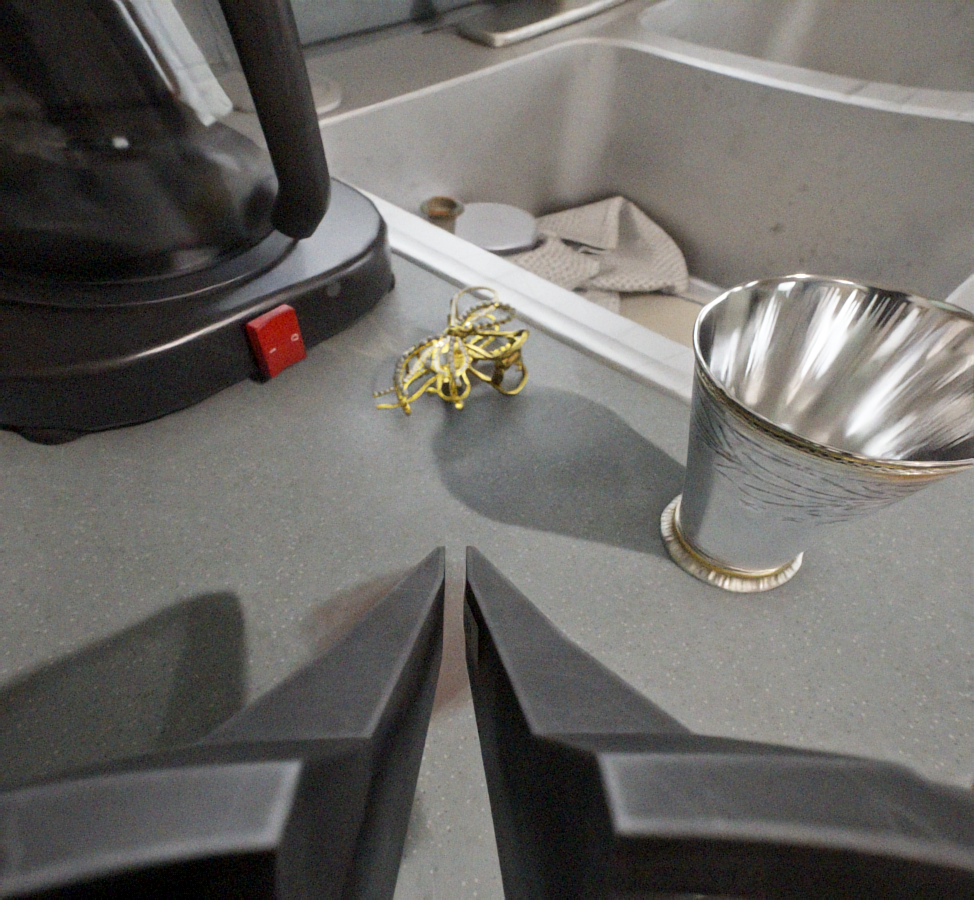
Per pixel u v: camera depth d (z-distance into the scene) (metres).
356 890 0.069
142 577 0.226
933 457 0.187
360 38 0.601
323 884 0.057
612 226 0.701
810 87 0.557
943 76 0.832
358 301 0.308
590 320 0.335
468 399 0.294
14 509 0.243
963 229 0.539
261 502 0.250
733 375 0.215
